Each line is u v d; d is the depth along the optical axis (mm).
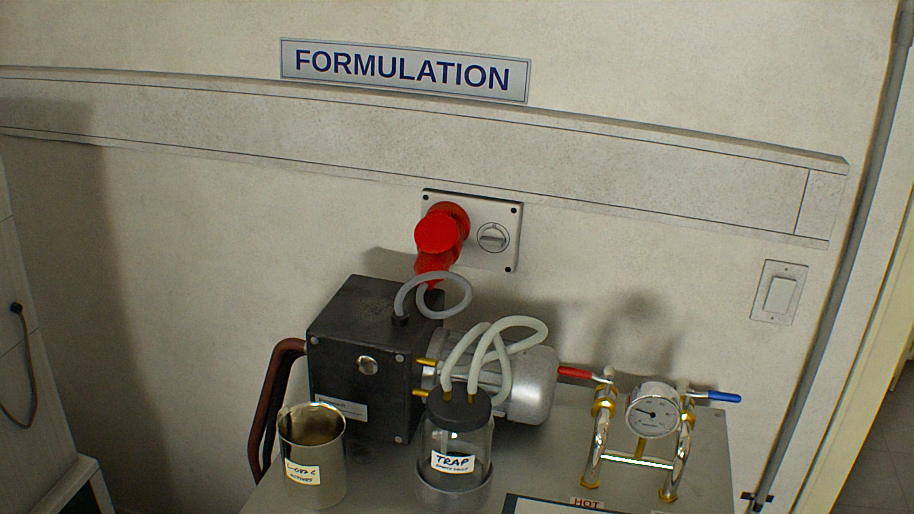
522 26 1086
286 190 1319
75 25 1277
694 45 1032
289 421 955
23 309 1142
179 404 1658
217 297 1475
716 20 1007
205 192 1367
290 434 964
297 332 1459
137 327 1582
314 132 1203
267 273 1413
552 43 1087
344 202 1299
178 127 1266
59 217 1503
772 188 1050
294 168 1242
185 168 1355
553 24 1073
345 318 1061
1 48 1347
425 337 1065
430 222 1143
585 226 1205
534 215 1219
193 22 1215
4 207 1064
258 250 1394
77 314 1624
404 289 1033
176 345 1571
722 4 994
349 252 1343
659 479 1028
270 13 1175
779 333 1198
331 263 1363
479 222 1195
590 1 1044
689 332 1241
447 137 1149
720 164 1057
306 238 1353
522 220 1229
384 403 1045
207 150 1271
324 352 1031
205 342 1541
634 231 1187
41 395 1211
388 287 1152
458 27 1111
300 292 1412
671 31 1032
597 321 1277
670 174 1084
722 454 1080
